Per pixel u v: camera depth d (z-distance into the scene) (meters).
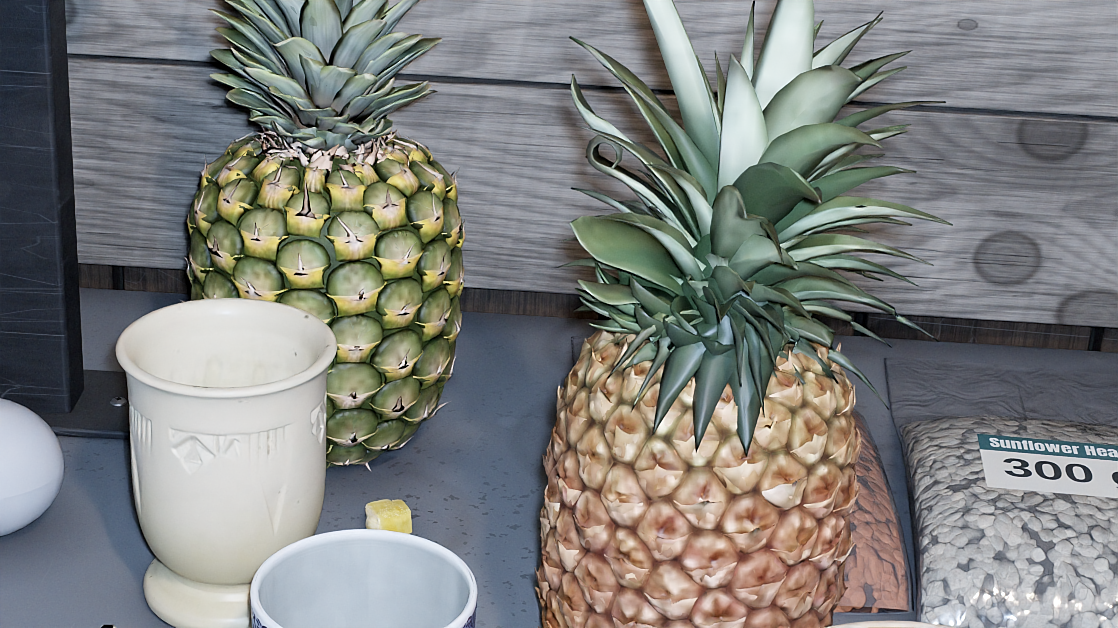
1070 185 1.103
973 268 1.125
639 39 1.078
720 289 0.739
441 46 1.084
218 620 0.857
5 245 0.985
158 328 0.862
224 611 0.859
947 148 1.097
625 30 1.076
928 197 1.109
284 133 0.912
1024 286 1.128
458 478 0.993
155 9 1.082
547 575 0.796
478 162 1.111
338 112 0.930
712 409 0.731
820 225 0.746
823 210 0.737
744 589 0.754
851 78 0.670
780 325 0.714
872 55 1.077
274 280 0.917
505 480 0.993
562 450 0.777
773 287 0.736
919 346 1.151
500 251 1.132
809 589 0.770
